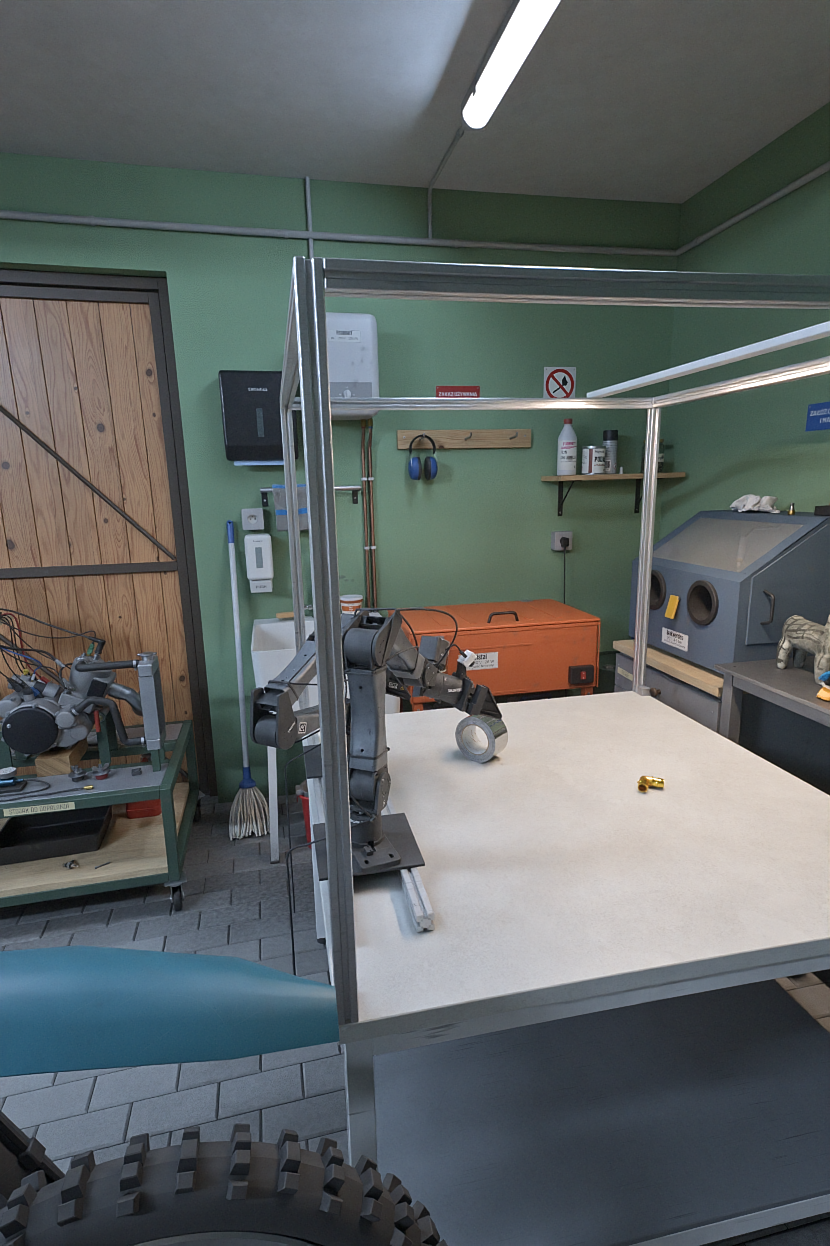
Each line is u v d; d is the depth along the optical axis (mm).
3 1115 765
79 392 2681
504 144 2366
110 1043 584
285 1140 737
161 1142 1495
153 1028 601
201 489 2740
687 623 2234
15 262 2445
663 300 768
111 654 2917
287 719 1374
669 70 1979
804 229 2300
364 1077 914
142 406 2739
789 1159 1205
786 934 1034
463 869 1216
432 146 2366
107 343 2666
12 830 2423
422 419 2876
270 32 1770
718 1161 1201
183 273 2566
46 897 2148
